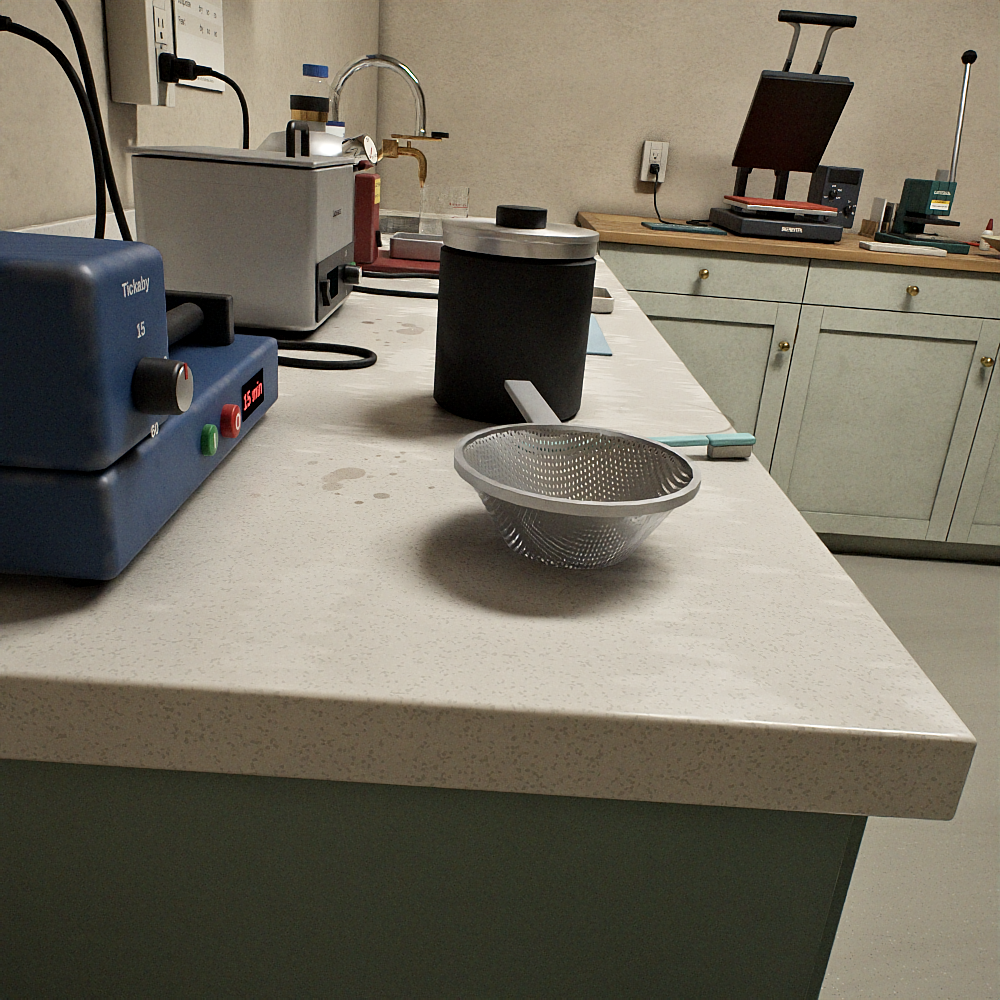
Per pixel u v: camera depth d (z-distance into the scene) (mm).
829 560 433
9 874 338
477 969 354
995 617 2421
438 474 502
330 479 482
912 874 1507
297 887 340
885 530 2666
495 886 339
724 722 302
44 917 346
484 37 2812
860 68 2838
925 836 1597
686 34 2806
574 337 593
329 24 2065
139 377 340
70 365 309
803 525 472
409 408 618
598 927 346
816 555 437
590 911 343
